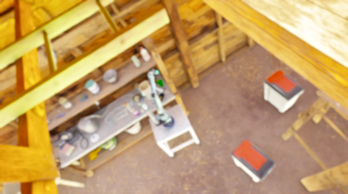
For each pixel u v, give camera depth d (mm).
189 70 3179
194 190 2751
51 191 724
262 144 2809
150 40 1955
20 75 994
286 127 2835
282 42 874
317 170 2481
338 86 738
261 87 3251
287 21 782
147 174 3044
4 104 777
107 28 2281
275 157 2682
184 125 2546
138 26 801
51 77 781
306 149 2381
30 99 796
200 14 2752
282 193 2461
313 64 790
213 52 3450
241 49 3702
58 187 3349
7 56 1021
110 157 3146
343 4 562
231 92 3355
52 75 784
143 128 3239
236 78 3465
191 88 3618
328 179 1668
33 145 773
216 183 2720
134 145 3354
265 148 2772
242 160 2302
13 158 618
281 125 2867
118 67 2593
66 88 2581
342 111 1822
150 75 2179
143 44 2523
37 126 859
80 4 1016
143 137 3383
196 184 2783
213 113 3252
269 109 3032
